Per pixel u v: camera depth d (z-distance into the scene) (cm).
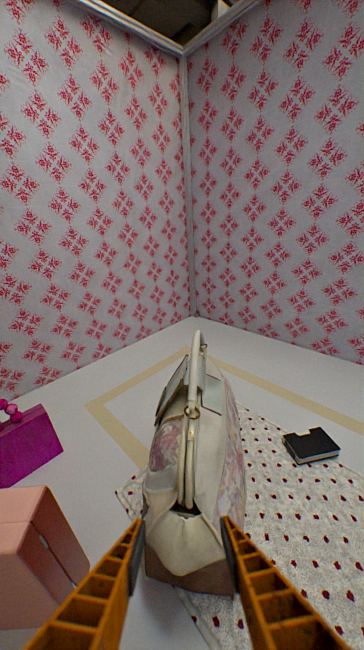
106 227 73.2
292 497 38.9
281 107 61.4
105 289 78.8
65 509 40.4
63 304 70.5
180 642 26.7
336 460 43.9
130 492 41.7
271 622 6.9
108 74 62.1
